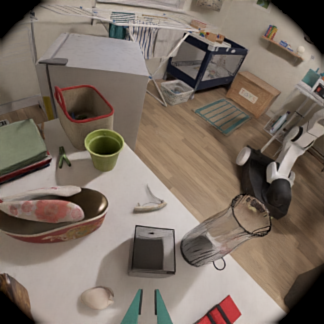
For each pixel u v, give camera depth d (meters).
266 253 1.236
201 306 0.316
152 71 2.502
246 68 2.780
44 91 0.680
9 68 1.295
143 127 1.841
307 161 2.240
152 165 1.534
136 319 0.117
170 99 2.187
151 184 0.475
